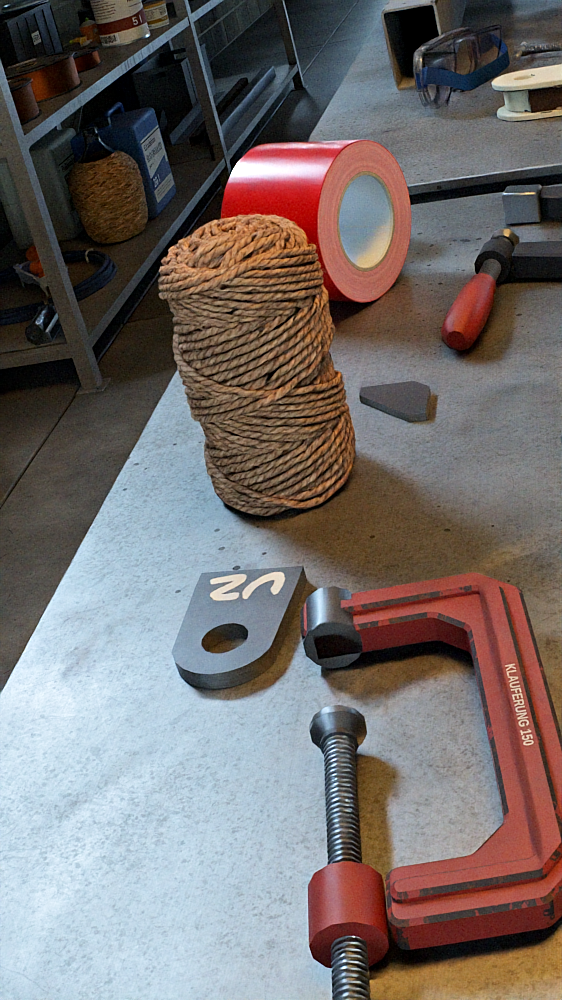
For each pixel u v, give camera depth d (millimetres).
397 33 1740
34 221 3024
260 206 951
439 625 579
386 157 975
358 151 944
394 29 1712
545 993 409
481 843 478
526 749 481
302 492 729
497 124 1400
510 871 429
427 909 427
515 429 759
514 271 959
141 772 564
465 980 422
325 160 926
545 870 427
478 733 534
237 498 735
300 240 682
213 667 604
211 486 787
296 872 488
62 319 3170
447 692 563
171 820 531
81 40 4286
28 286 3783
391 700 567
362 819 506
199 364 696
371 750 541
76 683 636
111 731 595
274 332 678
